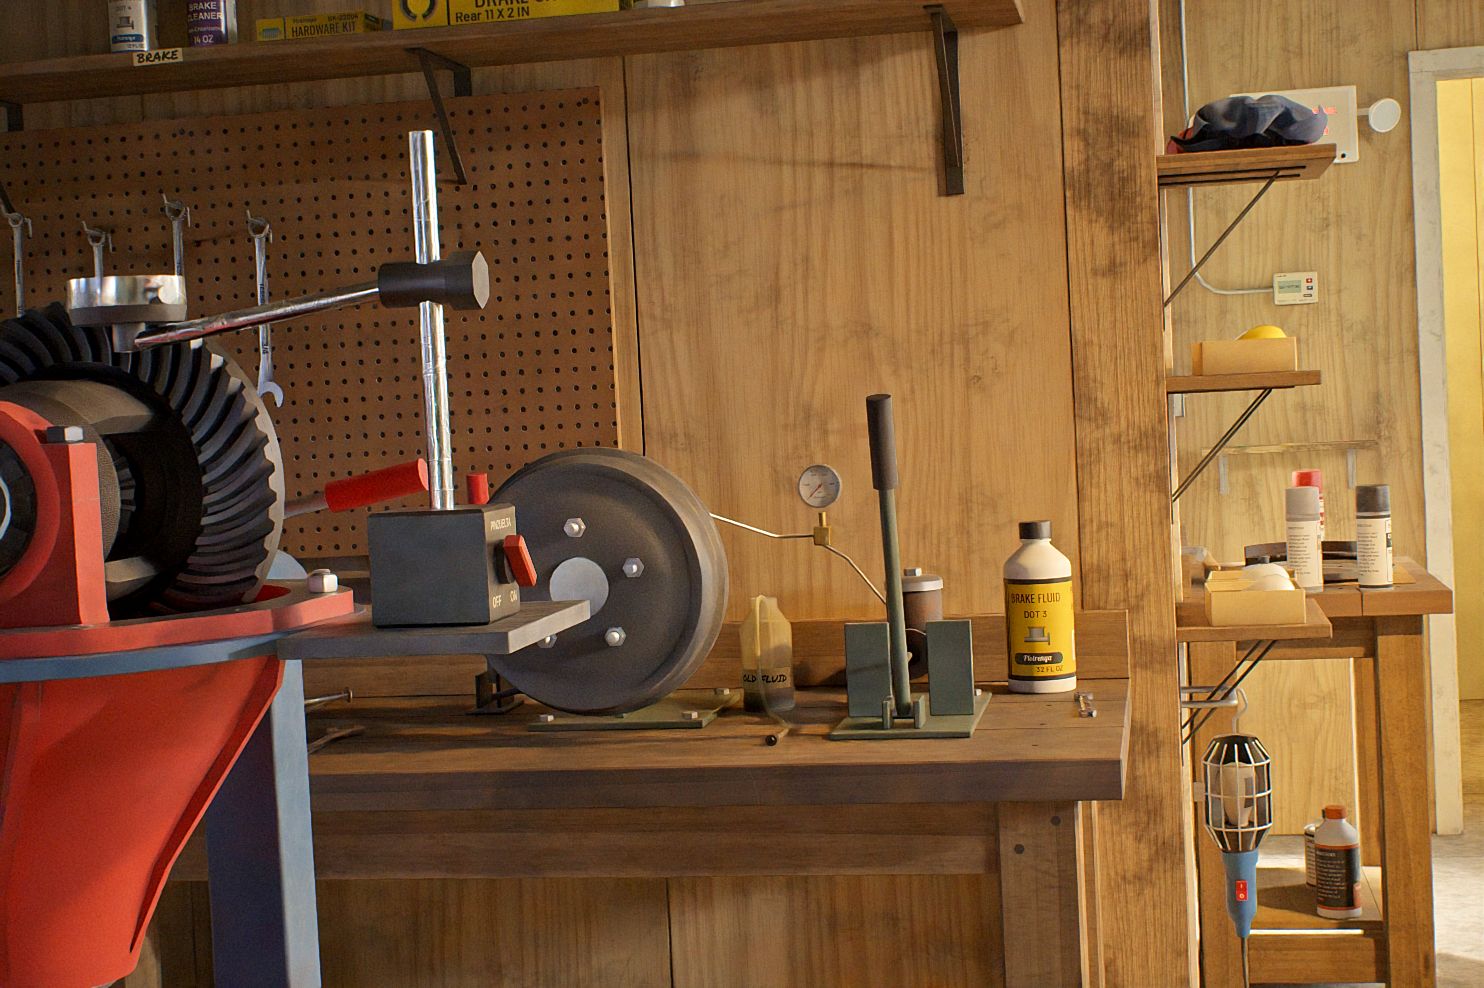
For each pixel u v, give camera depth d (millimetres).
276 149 3083
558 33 2798
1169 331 3244
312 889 1388
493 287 3035
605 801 2427
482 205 3032
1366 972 4316
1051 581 2803
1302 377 2883
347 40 2831
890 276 2958
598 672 2568
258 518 1155
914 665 2633
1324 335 6040
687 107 2997
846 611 2994
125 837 1106
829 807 2436
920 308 2953
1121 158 2893
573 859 2494
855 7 2717
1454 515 8319
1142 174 2889
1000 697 2800
